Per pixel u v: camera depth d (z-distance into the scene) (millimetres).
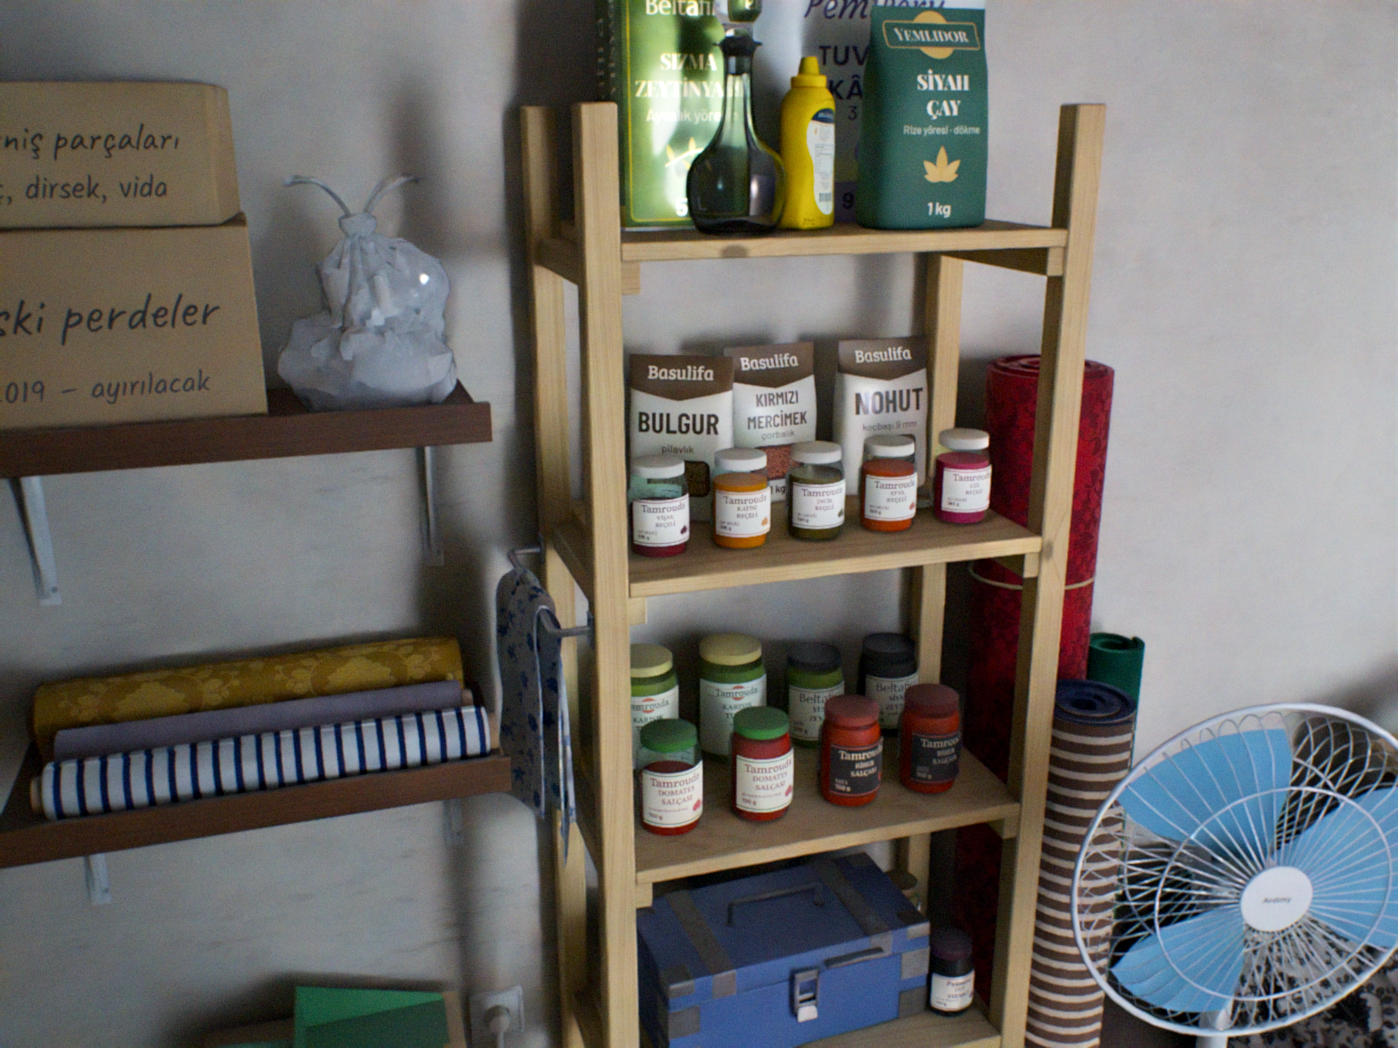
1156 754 1321
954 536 1598
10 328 1256
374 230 1592
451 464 1708
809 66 1437
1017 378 1759
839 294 1809
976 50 1457
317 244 1576
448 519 1729
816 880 1924
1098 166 1468
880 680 1859
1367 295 2097
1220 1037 1476
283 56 1504
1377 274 2090
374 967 1895
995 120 1804
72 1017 1772
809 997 1770
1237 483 2128
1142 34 1835
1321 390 2125
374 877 1852
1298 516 2190
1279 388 2097
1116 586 2113
